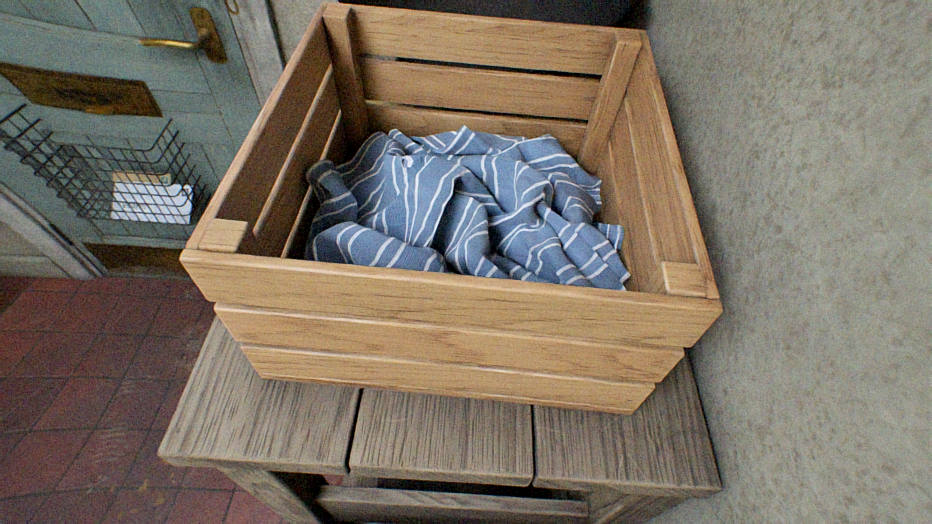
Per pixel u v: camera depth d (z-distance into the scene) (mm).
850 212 269
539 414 391
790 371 307
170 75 1172
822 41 302
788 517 305
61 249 1721
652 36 589
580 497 593
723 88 413
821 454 280
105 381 1630
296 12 1032
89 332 1737
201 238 279
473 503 553
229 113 1250
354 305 294
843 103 281
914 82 246
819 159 295
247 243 286
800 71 318
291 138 392
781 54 339
